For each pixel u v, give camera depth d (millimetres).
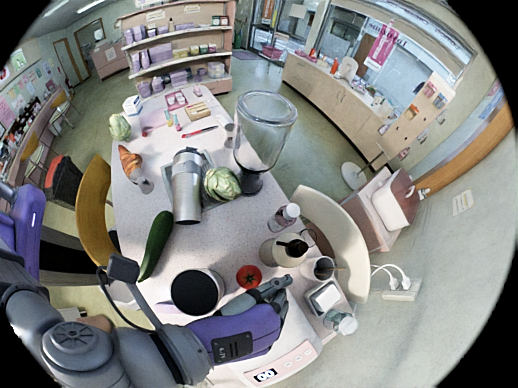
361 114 1360
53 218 790
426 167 803
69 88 1665
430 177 451
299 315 232
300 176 1380
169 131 502
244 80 2135
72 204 762
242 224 387
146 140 474
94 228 320
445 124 624
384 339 134
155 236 299
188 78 1549
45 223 719
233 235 372
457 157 255
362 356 131
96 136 1351
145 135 466
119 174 402
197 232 364
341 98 1491
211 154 473
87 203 325
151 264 283
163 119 520
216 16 897
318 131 1731
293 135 1622
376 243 539
